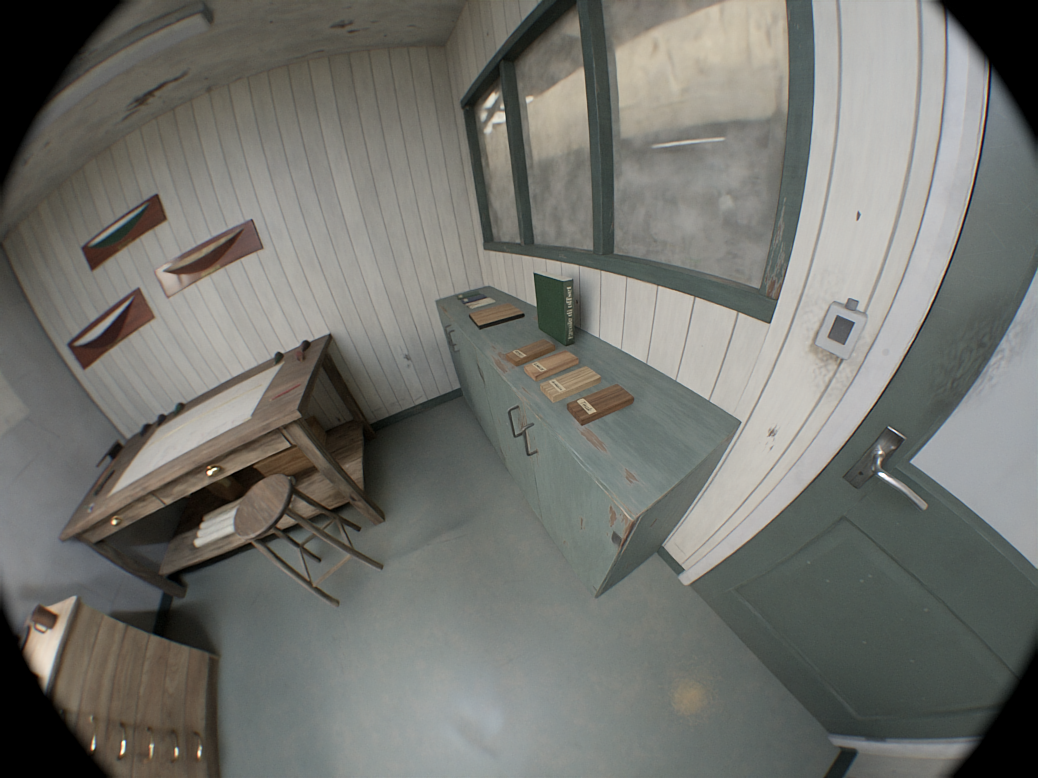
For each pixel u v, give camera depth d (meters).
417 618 0.942
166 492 0.588
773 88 0.603
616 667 0.735
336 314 1.451
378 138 1.037
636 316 0.748
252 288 1.085
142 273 0.617
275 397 0.885
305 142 0.853
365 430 1.859
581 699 0.657
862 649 0.258
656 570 1.025
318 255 1.222
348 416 1.829
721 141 2.867
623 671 0.718
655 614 0.873
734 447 0.587
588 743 0.521
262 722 0.426
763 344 0.441
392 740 0.518
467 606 0.990
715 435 0.526
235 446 0.707
